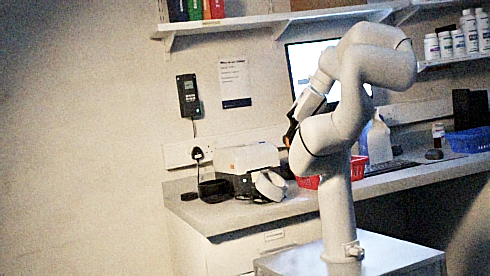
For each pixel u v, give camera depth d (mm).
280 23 2229
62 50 2013
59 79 2011
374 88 2531
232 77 2264
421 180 1844
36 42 1980
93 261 2074
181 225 1881
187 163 2149
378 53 1140
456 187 2181
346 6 2209
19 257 1977
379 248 1434
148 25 2129
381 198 2491
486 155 2026
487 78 2780
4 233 1957
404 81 1148
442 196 2267
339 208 1359
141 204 2136
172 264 2168
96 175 2069
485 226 2067
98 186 2073
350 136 1247
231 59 2261
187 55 2191
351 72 1132
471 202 2116
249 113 2300
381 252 1400
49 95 2000
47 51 1994
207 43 2222
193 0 1990
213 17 2031
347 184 1365
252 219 1615
